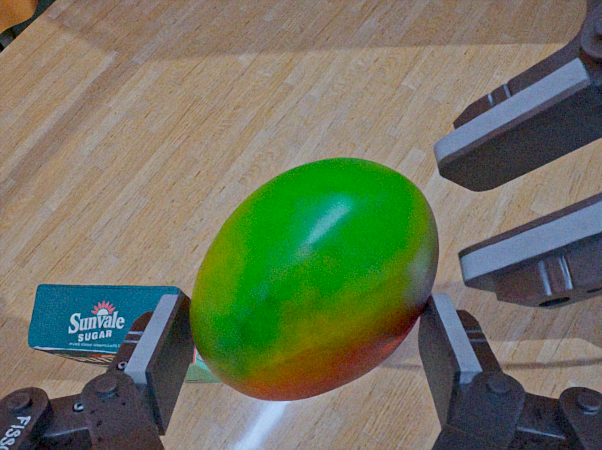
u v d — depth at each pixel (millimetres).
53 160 519
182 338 140
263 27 573
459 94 516
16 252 479
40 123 541
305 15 576
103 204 493
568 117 93
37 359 434
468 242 451
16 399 99
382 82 529
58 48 585
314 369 120
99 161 514
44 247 479
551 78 90
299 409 404
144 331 127
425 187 476
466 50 540
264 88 536
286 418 401
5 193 507
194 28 580
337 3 580
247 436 398
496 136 98
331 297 106
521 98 94
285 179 120
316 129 511
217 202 485
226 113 527
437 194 472
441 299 137
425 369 140
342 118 514
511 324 418
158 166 506
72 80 562
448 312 131
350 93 526
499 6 563
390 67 536
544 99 90
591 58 86
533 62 528
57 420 102
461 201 468
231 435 399
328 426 397
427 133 500
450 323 127
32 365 432
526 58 530
